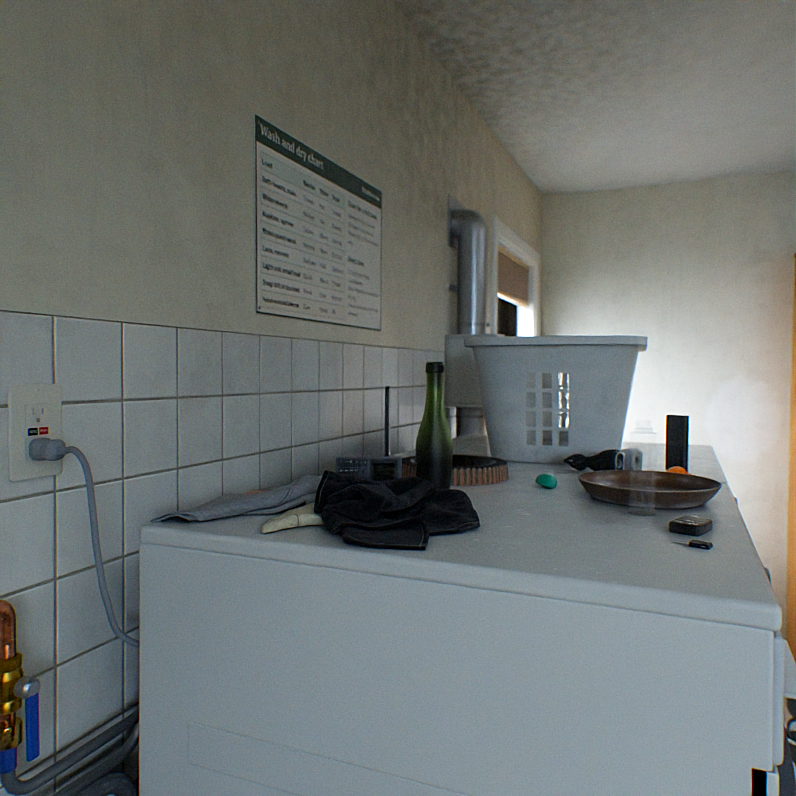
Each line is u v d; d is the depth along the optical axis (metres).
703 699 0.590
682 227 3.437
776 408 3.297
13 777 0.748
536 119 2.593
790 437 3.259
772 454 3.309
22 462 0.799
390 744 0.711
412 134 1.923
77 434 0.877
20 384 0.796
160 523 0.854
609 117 2.574
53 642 0.851
